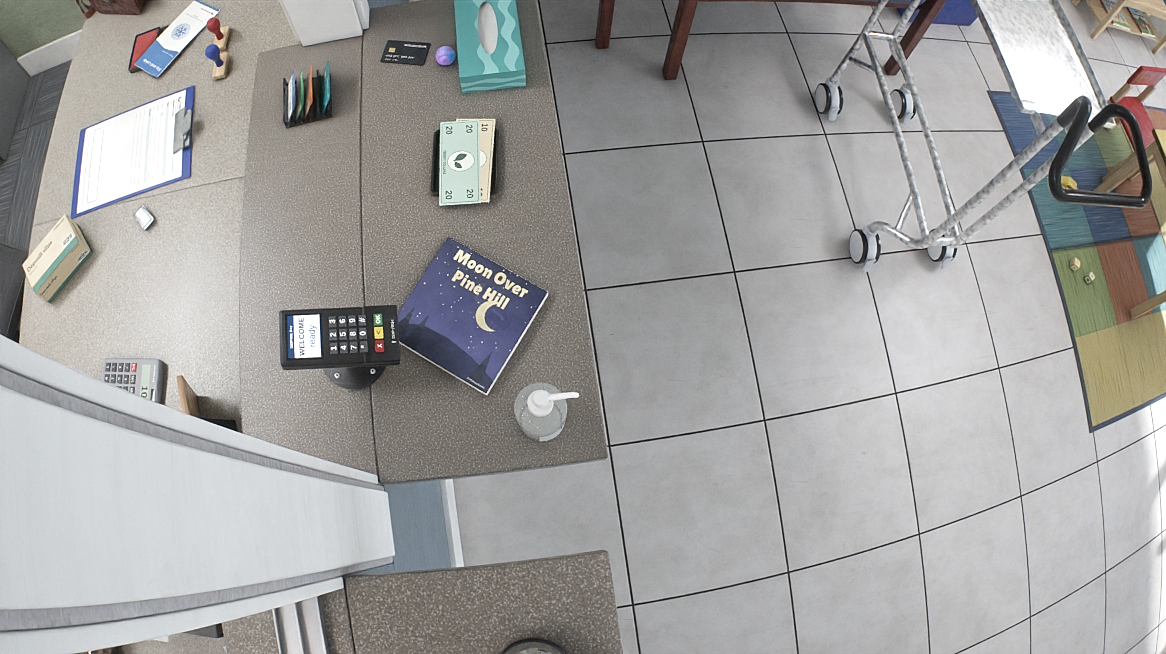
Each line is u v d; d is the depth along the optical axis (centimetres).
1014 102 220.4
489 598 70.0
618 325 188.4
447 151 111.9
